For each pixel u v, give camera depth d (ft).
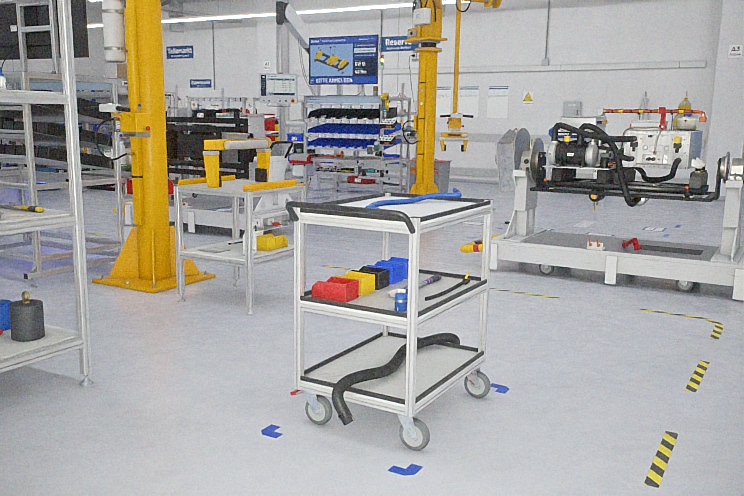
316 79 33.554
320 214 9.358
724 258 17.735
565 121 19.836
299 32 34.101
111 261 19.636
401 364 10.617
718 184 18.179
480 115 47.083
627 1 41.703
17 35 20.011
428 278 10.804
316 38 33.235
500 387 11.583
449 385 10.110
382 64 31.349
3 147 18.752
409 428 9.288
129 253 18.422
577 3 43.084
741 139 38.510
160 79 17.685
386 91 50.264
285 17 33.118
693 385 11.831
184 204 25.932
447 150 48.598
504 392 11.375
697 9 39.995
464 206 9.907
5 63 54.646
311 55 33.503
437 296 9.948
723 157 18.133
